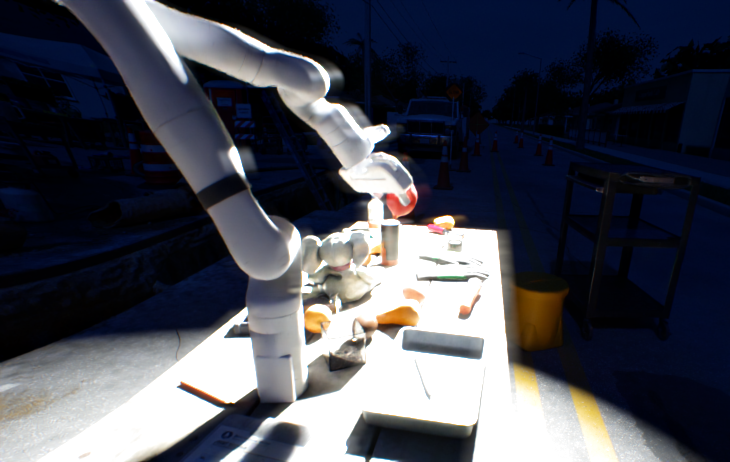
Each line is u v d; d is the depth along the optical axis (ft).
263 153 43.971
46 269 11.411
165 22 2.055
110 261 12.874
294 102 2.567
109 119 50.206
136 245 13.838
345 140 2.701
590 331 8.635
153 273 13.793
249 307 2.322
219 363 2.853
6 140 38.101
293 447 2.146
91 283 12.100
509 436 2.317
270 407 2.456
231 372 2.763
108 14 1.760
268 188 24.941
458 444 2.243
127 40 1.785
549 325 8.155
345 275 3.782
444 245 5.802
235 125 43.606
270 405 2.473
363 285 3.916
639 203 10.206
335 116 2.621
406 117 45.835
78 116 40.811
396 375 2.794
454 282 4.476
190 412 2.369
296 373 2.505
